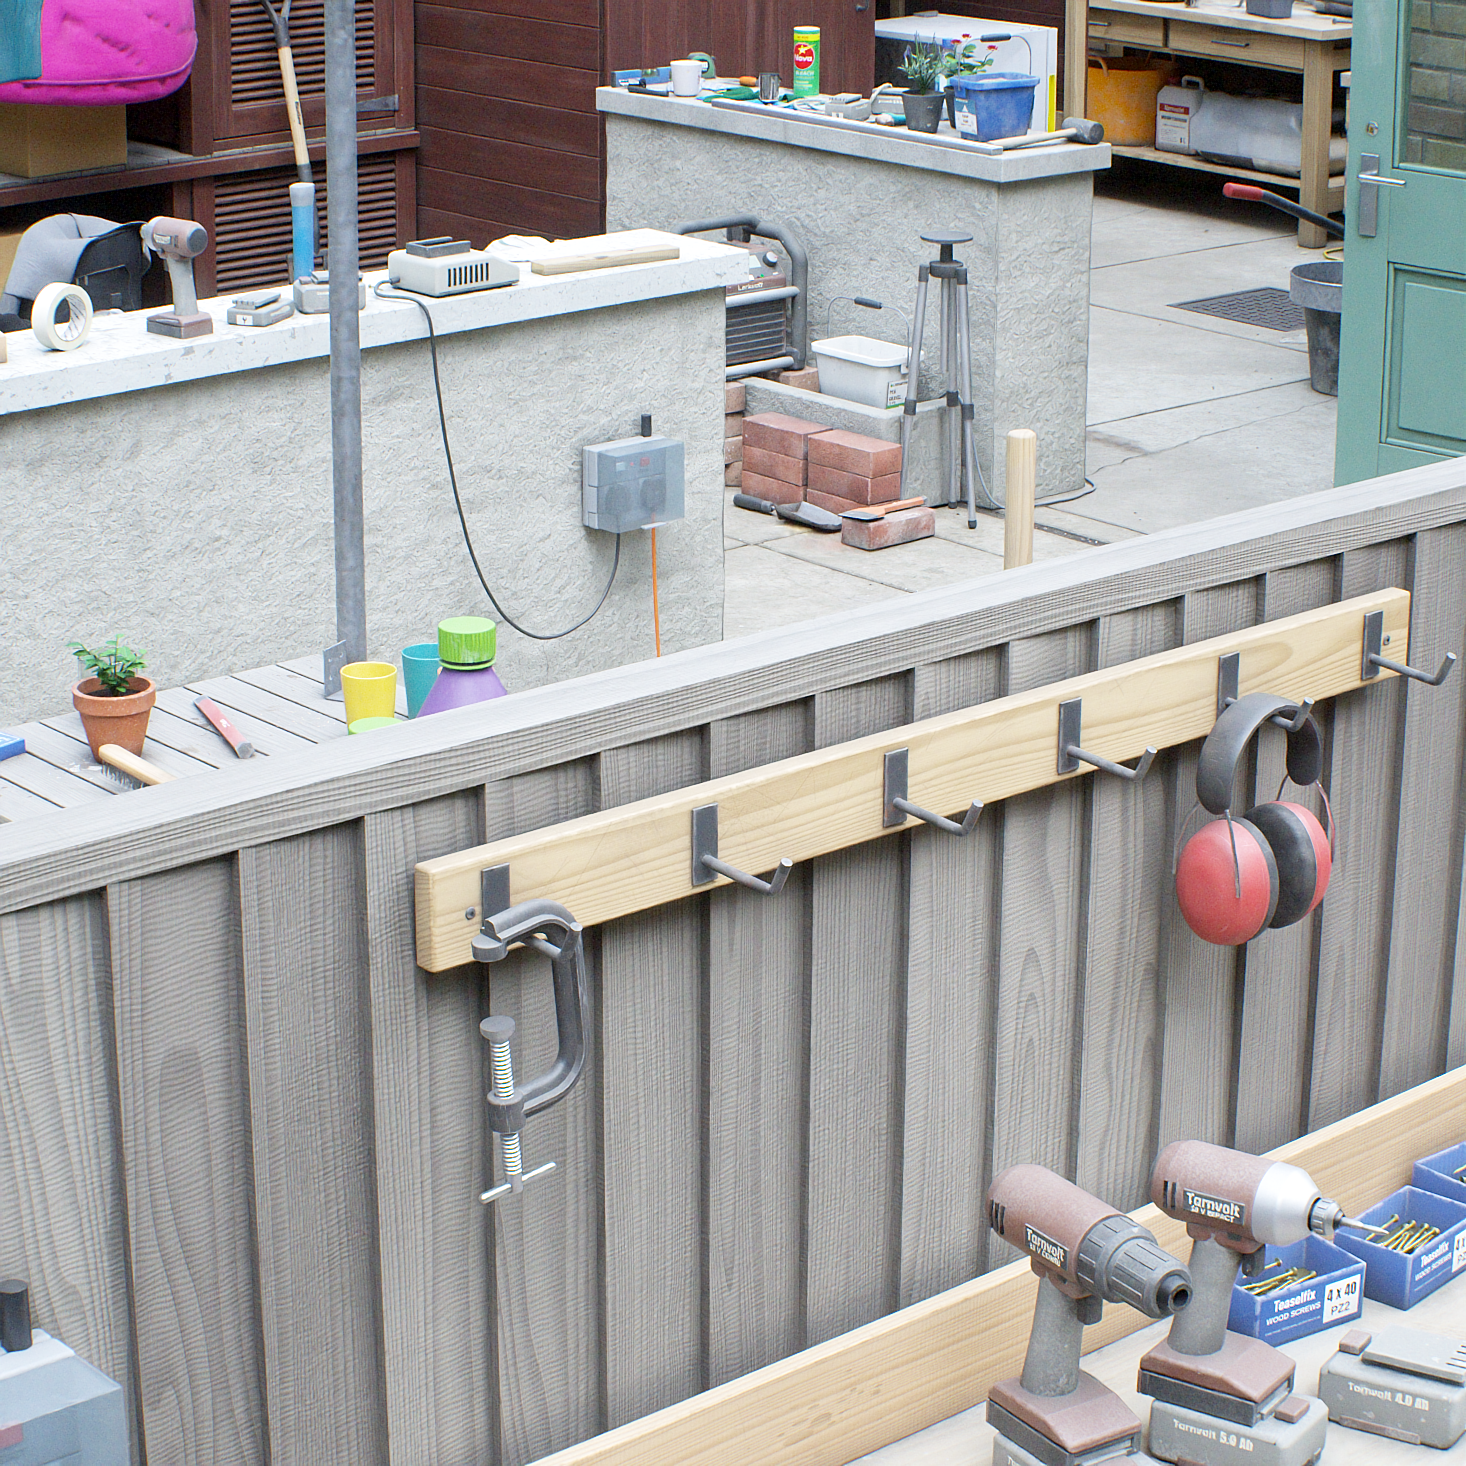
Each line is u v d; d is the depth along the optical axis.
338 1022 2.284
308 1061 2.272
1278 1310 2.816
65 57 9.241
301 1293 2.311
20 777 4.603
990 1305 2.720
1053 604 2.631
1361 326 7.671
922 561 8.272
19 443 5.864
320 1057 2.279
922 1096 2.669
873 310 8.879
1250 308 11.051
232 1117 2.246
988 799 2.604
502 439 6.551
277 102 10.042
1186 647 2.736
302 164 9.950
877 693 2.540
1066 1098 2.795
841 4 10.219
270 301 6.170
